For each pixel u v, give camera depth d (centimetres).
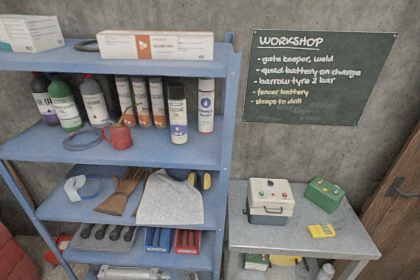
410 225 124.7
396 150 119.6
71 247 127.3
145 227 139.1
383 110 107.5
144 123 97.8
